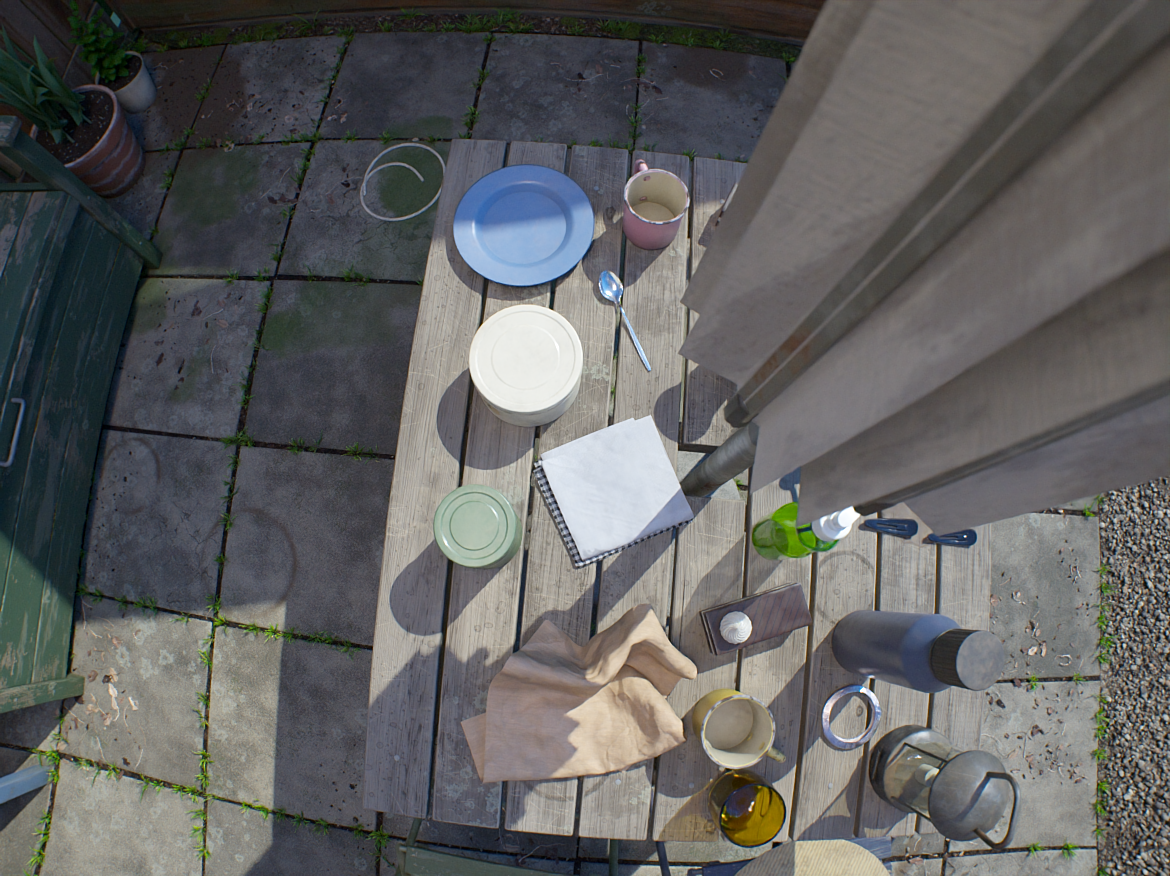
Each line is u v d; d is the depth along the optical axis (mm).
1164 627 1495
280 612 1474
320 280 1660
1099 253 112
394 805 729
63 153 1479
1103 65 102
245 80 1807
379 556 1509
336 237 1682
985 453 189
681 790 741
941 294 183
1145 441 189
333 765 1401
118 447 1549
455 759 744
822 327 251
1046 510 1563
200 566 1492
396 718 753
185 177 1727
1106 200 111
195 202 1707
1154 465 193
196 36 1861
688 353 374
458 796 734
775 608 749
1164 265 121
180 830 1345
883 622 669
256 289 1647
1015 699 1452
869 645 670
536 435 870
